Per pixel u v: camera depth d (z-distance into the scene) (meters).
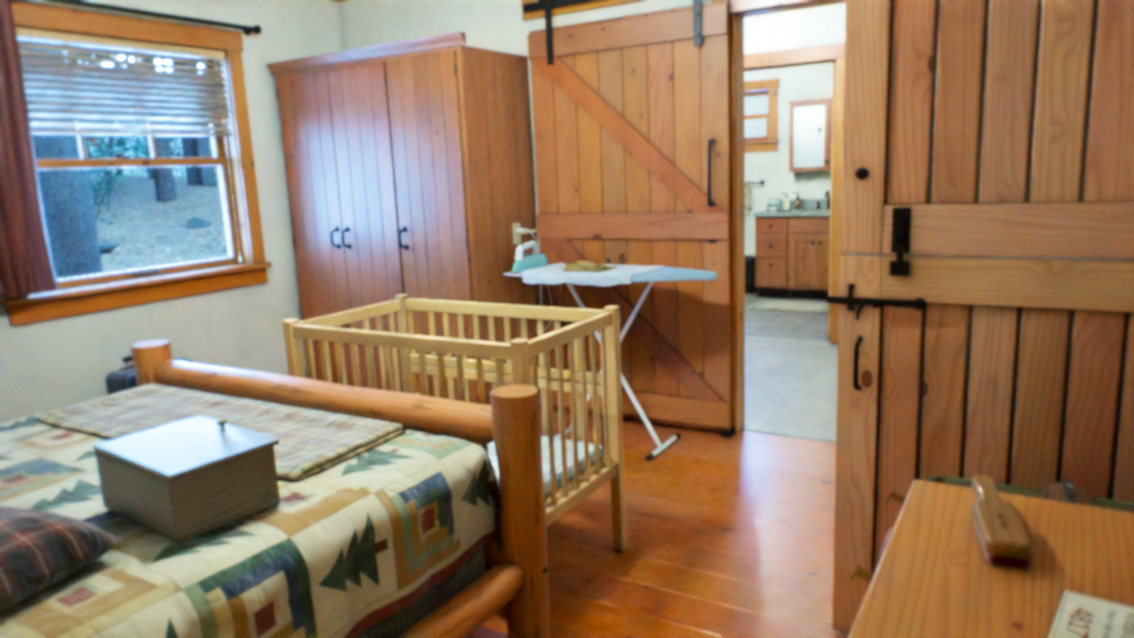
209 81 4.207
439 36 3.792
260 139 4.488
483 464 2.073
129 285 3.850
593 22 3.979
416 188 4.059
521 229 4.237
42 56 3.496
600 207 4.153
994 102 1.841
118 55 3.772
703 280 3.926
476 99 3.902
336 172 4.338
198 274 4.160
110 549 1.538
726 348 3.928
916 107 1.933
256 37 4.425
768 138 8.252
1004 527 0.979
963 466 2.032
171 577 1.411
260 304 4.555
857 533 2.203
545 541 2.140
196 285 4.185
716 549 2.833
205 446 1.668
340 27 4.936
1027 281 1.864
